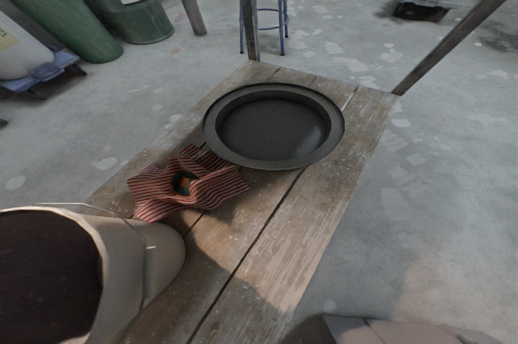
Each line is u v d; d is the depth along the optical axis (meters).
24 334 0.262
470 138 0.796
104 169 0.771
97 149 0.820
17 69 0.833
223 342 0.349
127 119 0.898
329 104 0.561
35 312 0.291
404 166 0.742
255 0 0.558
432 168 0.735
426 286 0.555
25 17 1.007
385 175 0.726
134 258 0.245
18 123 0.904
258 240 0.432
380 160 0.757
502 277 0.560
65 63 0.924
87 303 0.345
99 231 0.215
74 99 0.973
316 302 0.544
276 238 0.433
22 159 0.805
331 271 0.579
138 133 0.856
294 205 0.468
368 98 0.634
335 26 1.236
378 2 1.374
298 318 0.528
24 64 0.834
